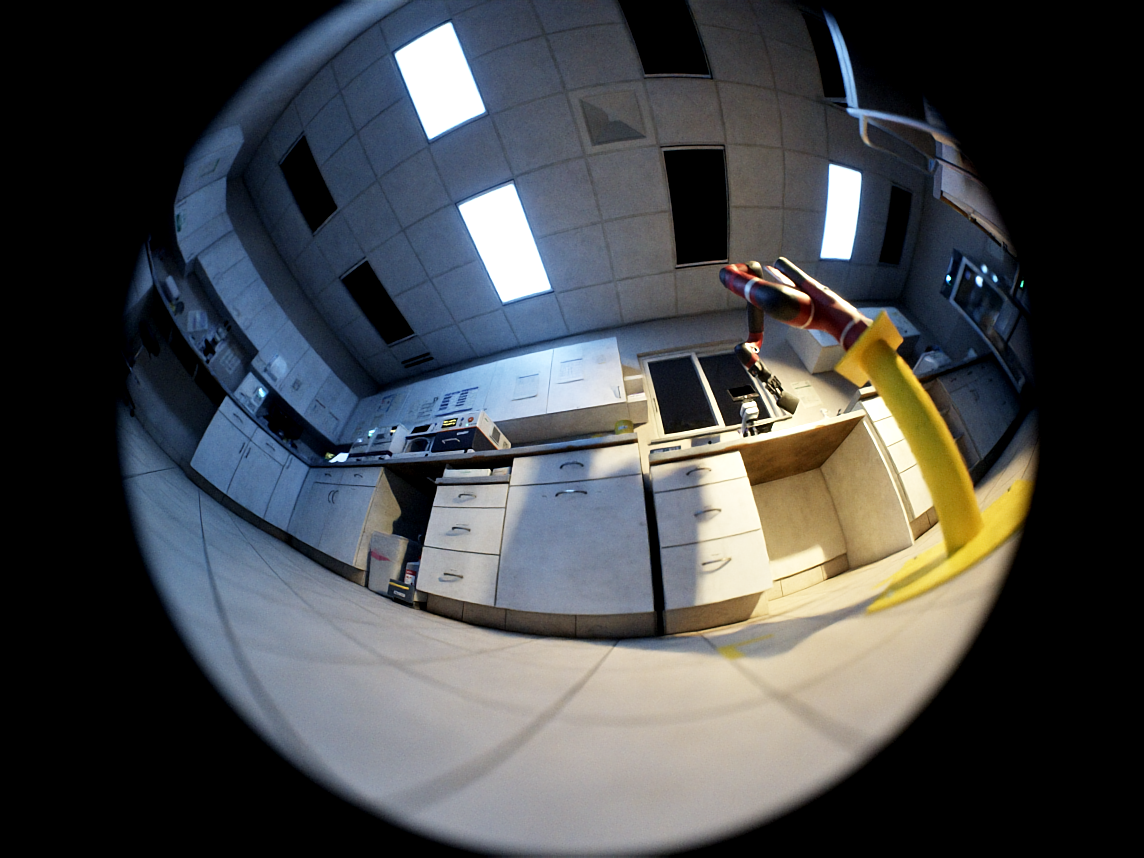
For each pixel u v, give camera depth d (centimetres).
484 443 165.7
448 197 179.3
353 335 286.4
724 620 72.8
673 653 48.6
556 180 176.1
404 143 131.0
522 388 215.0
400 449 188.2
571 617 89.5
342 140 106.3
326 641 20.4
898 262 160.3
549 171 169.8
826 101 61.4
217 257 73.0
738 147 135.9
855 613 26.1
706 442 178.4
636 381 198.6
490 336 301.3
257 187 91.2
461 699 20.1
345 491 153.1
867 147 77.8
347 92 67.1
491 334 299.2
